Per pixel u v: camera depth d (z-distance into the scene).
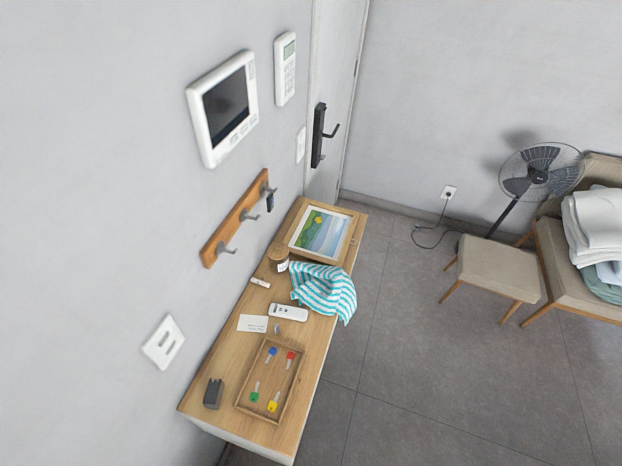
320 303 0.963
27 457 0.390
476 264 1.747
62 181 0.331
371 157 2.278
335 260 1.096
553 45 1.516
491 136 1.905
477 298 2.061
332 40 1.161
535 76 1.624
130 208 0.433
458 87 1.768
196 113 0.492
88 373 0.447
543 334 1.922
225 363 0.839
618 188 1.607
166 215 0.514
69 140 0.326
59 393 0.408
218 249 0.696
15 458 0.374
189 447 0.927
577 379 1.751
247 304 0.964
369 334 1.831
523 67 1.612
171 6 0.404
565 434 1.560
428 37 1.643
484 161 2.032
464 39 1.602
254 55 0.642
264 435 0.736
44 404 0.391
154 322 0.568
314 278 1.013
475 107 1.816
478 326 1.922
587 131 1.732
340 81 1.492
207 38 0.488
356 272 2.126
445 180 2.223
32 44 0.273
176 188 0.520
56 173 0.323
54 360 0.386
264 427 0.747
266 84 0.734
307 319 0.946
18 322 0.330
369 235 2.369
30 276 0.328
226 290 0.860
